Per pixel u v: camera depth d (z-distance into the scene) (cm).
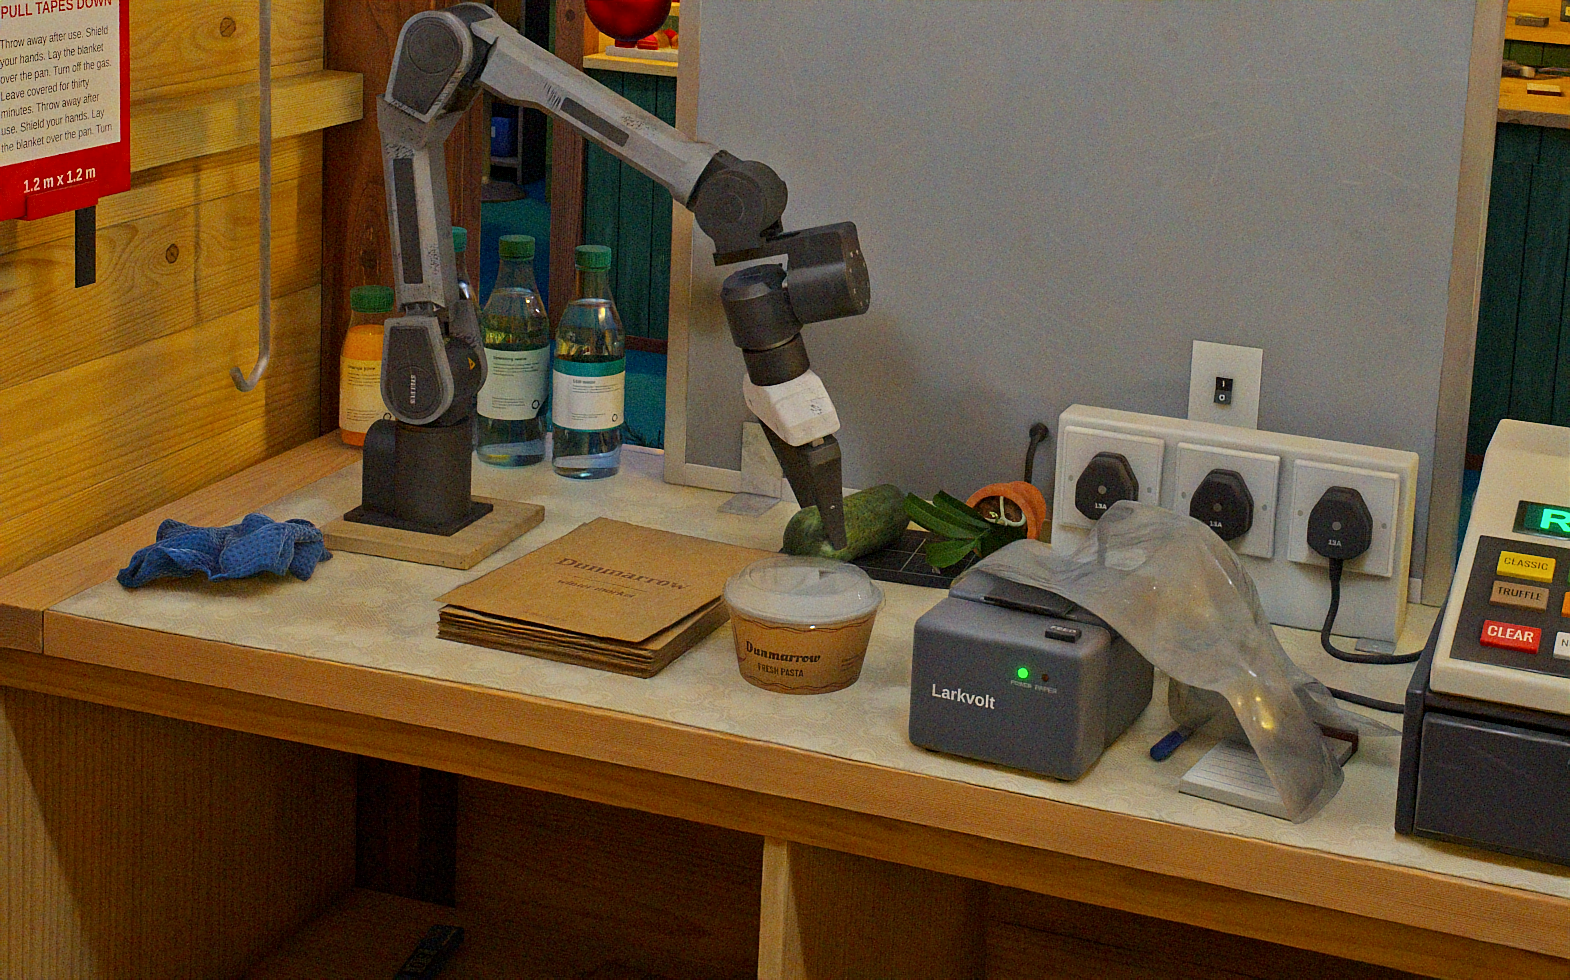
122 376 215.4
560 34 665.2
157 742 215.7
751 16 218.1
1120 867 165.9
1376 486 193.8
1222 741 173.1
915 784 167.9
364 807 251.3
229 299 229.1
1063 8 208.6
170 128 210.5
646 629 183.6
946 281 215.9
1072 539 203.9
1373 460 194.6
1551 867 158.9
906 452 219.7
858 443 221.1
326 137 240.7
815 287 196.1
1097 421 201.6
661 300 669.3
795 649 178.3
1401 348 203.6
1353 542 192.5
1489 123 198.3
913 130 214.7
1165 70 206.5
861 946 192.9
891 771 168.3
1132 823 163.1
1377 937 160.7
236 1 225.1
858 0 214.6
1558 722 156.5
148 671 187.5
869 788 169.1
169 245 219.6
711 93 220.5
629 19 220.6
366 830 251.6
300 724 186.0
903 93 214.5
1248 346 207.8
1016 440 216.0
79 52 191.1
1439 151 200.1
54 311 205.9
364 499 209.4
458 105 206.9
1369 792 168.5
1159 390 211.0
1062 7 208.6
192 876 223.2
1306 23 202.0
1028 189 212.1
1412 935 159.9
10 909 199.7
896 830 171.0
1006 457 216.6
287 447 241.1
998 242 213.7
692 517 218.5
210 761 223.7
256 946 234.6
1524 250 591.2
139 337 217.0
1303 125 203.4
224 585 196.2
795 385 199.2
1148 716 179.3
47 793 202.3
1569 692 155.6
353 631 187.8
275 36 231.5
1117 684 171.5
